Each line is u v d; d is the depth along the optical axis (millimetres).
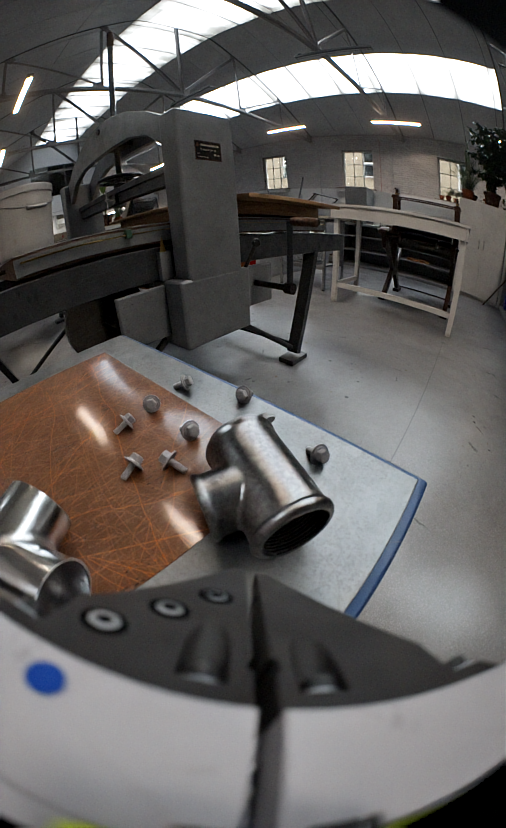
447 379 1390
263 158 9729
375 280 3730
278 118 7027
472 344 1806
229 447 173
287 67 4091
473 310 2713
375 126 5434
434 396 1266
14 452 250
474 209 2478
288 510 128
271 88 5362
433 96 2637
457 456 916
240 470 159
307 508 128
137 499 201
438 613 475
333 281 2588
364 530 162
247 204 1007
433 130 4056
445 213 3395
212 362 1724
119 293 876
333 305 2579
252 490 147
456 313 2522
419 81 2390
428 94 2688
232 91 5960
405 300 2118
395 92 3380
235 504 149
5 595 95
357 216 2019
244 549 164
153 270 852
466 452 921
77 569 138
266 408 279
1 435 275
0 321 596
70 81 4241
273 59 3857
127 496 204
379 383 1407
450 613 459
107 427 274
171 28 2610
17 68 1880
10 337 2818
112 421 281
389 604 549
